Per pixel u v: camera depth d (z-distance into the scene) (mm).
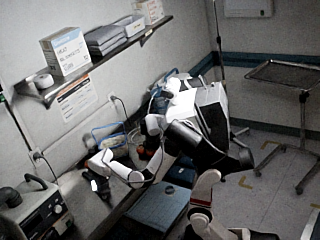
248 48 3184
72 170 2164
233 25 3145
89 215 1849
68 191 2054
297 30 2844
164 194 2728
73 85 2091
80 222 1819
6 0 1680
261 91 3354
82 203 1940
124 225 2545
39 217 1610
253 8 2872
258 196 2844
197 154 1700
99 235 2493
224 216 2741
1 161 1789
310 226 1538
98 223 1786
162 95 1595
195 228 2003
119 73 2401
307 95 2822
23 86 1819
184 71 3073
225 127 1590
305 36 2834
